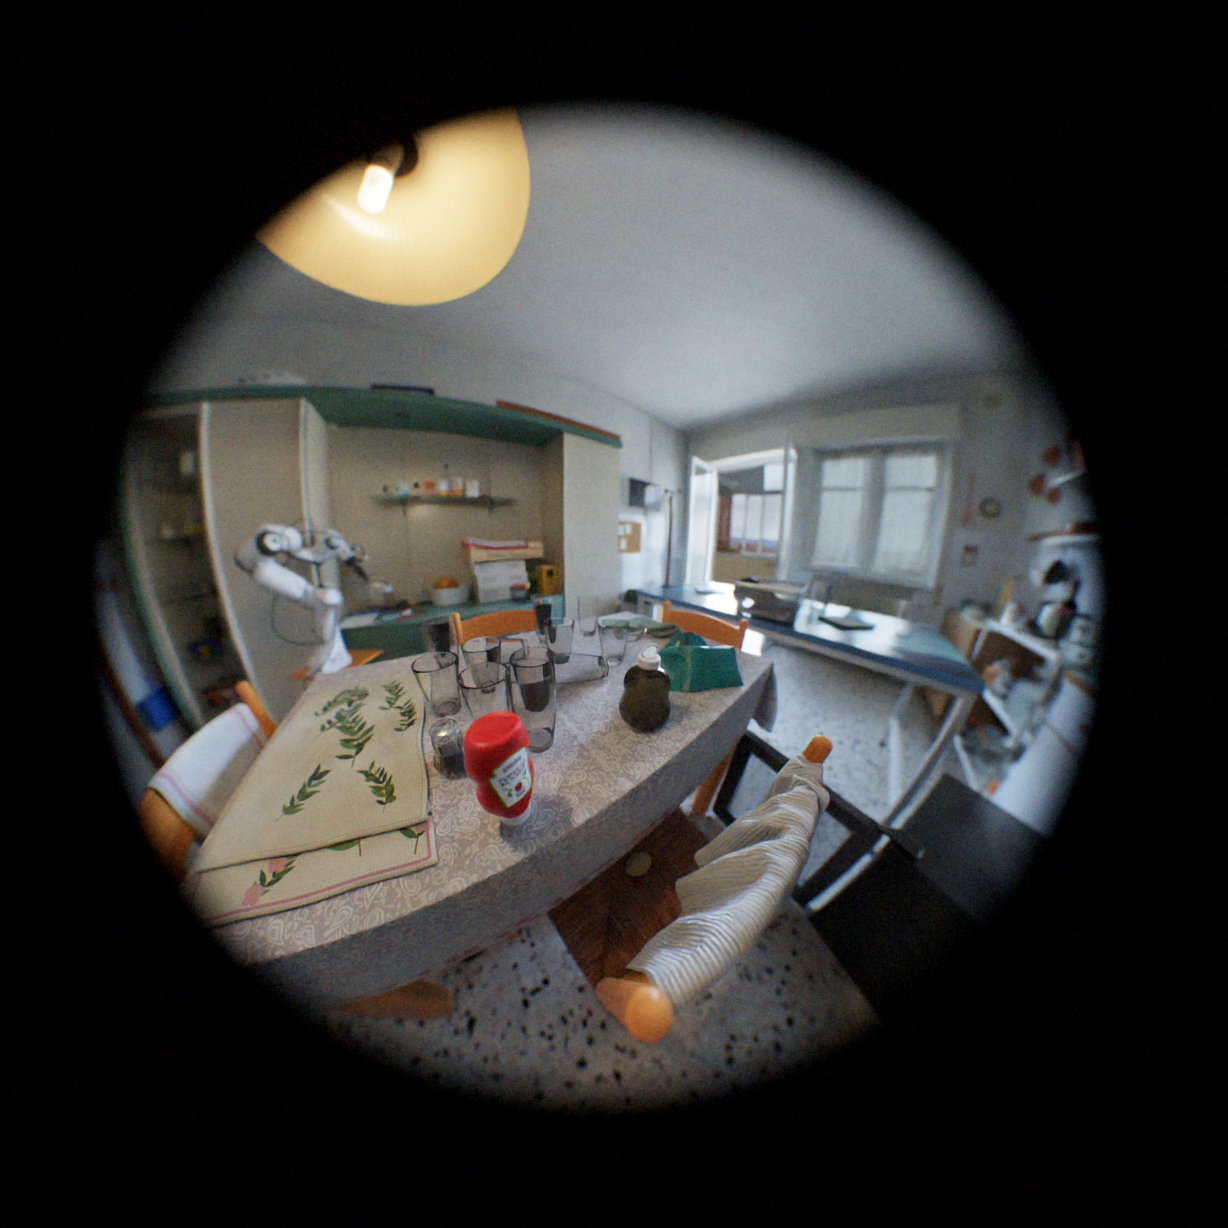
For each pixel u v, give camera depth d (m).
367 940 0.105
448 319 1.107
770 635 0.931
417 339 1.178
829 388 1.546
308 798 0.201
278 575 0.615
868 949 0.225
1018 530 0.723
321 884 0.122
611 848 0.318
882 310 0.670
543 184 0.416
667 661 0.603
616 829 0.307
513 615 1.008
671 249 0.719
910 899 0.205
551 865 0.236
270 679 0.872
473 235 0.240
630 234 0.658
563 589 2.004
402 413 1.130
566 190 0.448
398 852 0.180
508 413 1.369
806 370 1.424
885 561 1.650
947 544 1.173
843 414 1.585
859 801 0.733
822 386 1.552
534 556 1.863
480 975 0.330
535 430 1.622
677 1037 0.211
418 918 0.136
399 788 0.254
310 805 0.193
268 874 0.106
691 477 2.737
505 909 0.206
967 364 0.648
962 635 0.900
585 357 1.668
